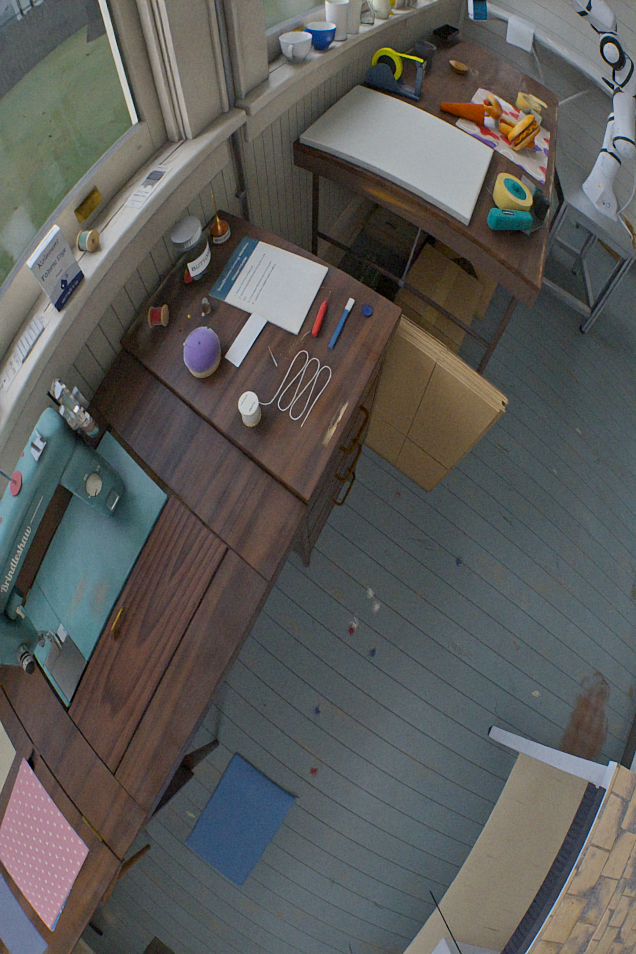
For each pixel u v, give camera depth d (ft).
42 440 1.264
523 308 5.230
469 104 2.917
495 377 4.854
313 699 3.783
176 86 1.695
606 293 4.203
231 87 2.034
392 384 2.906
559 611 3.866
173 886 2.985
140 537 1.868
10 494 1.230
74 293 1.665
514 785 2.679
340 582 4.156
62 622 1.722
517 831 2.494
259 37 1.936
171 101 1.781
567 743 3.305
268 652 3.949
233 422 1.988
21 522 1.243
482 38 5.296
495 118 3.015
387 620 4.010
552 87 4.998
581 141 5.364
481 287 4.308
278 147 2.987
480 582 4.069
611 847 1.165
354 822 3.310
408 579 4.132
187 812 3.347
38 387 1.771
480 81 3.518
